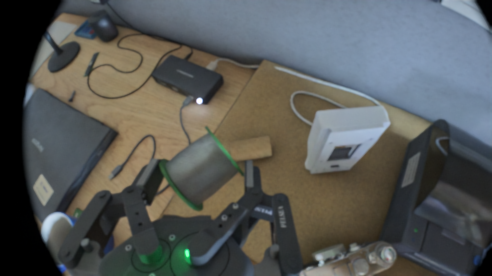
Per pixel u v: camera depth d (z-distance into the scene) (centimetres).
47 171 35.3
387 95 38.6
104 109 45.0
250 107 39.6
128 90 47.2
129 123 43.2
